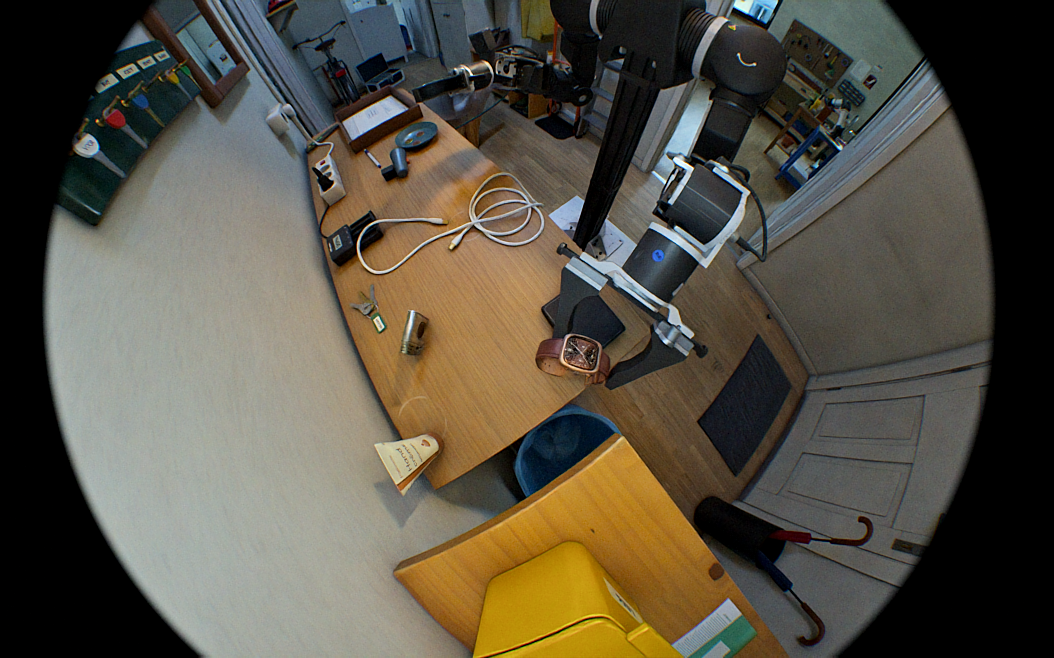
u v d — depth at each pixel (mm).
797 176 1507
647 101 329
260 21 437
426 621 116
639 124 380
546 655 58
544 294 402
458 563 149
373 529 171
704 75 212
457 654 97
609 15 221
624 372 226
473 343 378
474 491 431
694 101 2170
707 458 990
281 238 315
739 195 140
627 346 370
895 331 441
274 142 397
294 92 929
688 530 150
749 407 1055
